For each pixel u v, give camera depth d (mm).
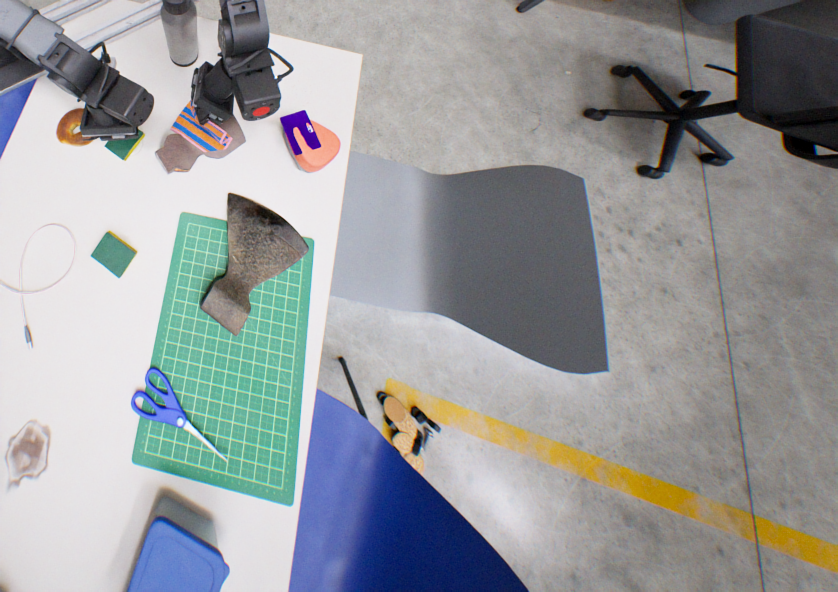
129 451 576
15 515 553
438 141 1468
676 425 1146
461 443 1144
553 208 675
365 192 986
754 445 1125
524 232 716
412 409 1167
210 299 602
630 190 1387
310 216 688
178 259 666
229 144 729
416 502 693
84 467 570
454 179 910
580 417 1159
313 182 709
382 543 715
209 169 722
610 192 1386
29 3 1741
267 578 523
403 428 1122
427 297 879
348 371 1116
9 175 728
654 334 1229
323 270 656
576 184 647
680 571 1036
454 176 911
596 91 1523
